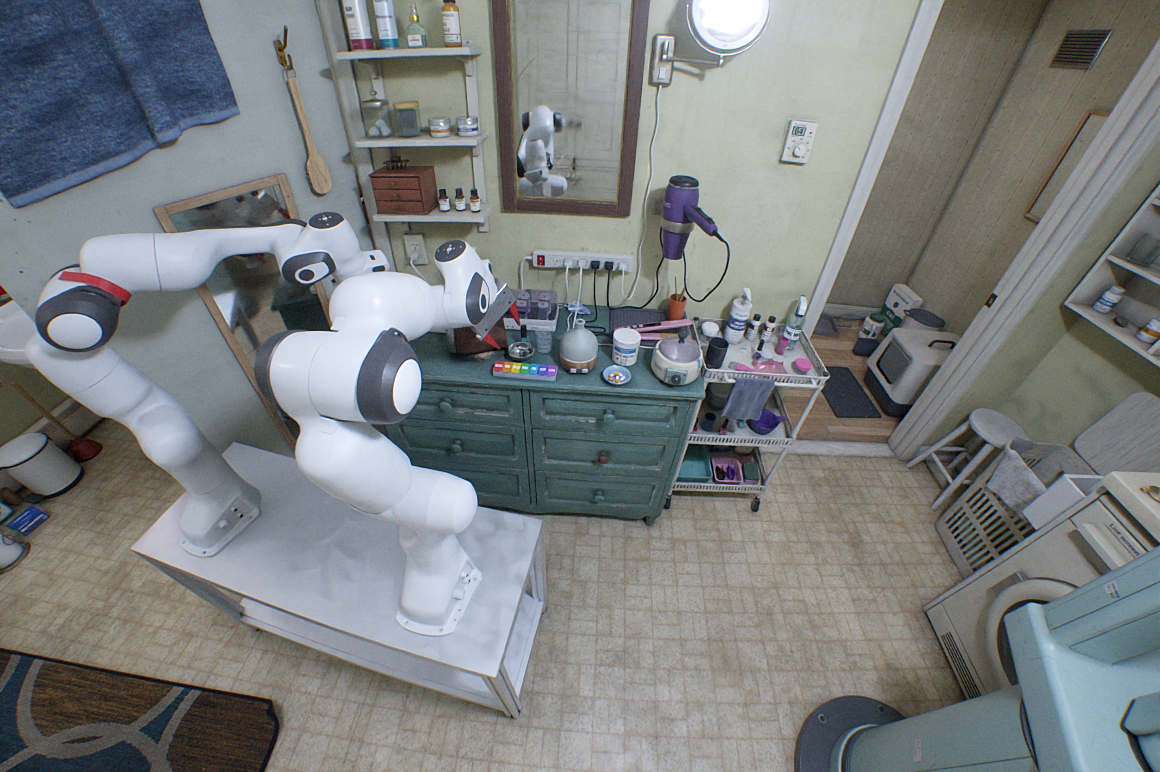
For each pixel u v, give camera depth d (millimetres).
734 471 1776
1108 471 1248
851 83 1038
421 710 1204
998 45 1899
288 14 956
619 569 1608
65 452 1887
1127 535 830
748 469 1793
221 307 1117
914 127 2218
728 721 1198
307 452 480
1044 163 1823
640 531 1740
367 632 839
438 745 1134
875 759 913
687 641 1394
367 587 916
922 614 1433
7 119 644
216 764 1038
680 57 1045
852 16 938
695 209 1110
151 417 790
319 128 1148
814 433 2180
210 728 1103
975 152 2244
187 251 684
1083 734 520
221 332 1148
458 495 702
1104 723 528
